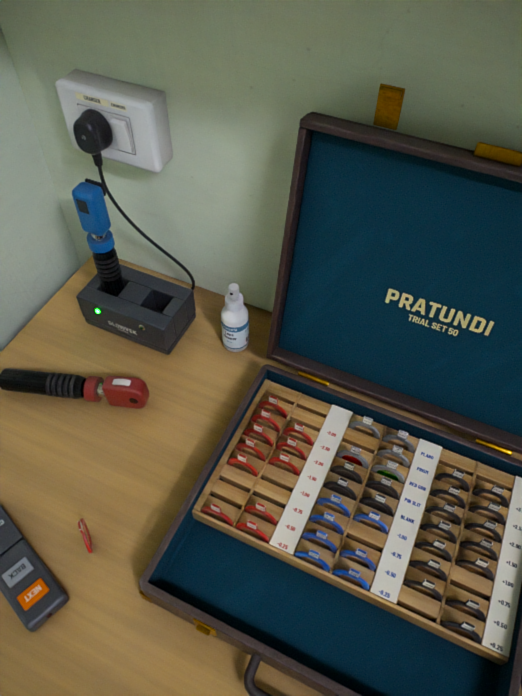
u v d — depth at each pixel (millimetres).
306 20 505
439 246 548
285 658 508
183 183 719
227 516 593
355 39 498
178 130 660
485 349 592
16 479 665
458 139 523
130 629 565
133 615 573
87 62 646
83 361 772
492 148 472
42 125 756
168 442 695
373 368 671
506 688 501
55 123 743
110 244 706
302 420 679
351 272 607
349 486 627
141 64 616
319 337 679
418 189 525
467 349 601
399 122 536
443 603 551
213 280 838
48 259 887
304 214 591
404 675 531
